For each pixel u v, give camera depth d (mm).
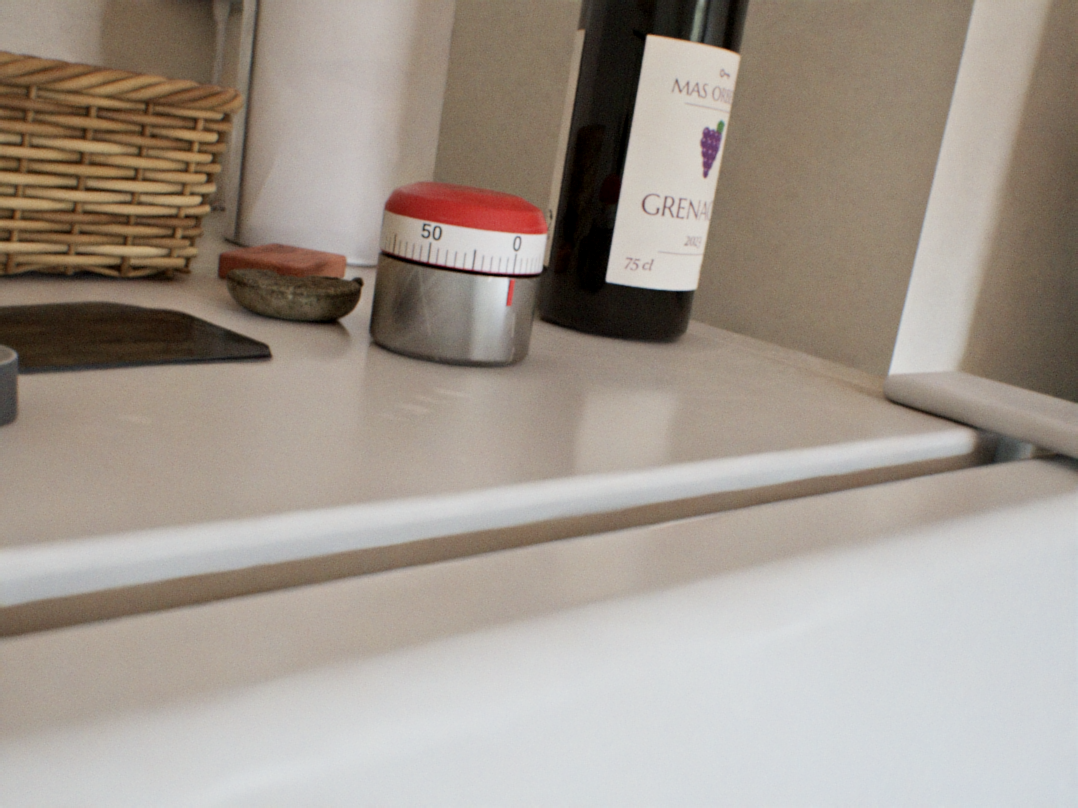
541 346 473
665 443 348
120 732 162
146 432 280
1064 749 419
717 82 500
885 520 318
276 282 459
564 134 521
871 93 587
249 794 169
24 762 152
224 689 176
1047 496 375
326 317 446
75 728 160
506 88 798
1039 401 459
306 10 583
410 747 189
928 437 422
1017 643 359
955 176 577
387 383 368
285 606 206
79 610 212
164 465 258
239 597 212
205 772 165
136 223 463
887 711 308
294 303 435
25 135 416
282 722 175
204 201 487
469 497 273
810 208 617
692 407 404
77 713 162
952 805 359
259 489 253
